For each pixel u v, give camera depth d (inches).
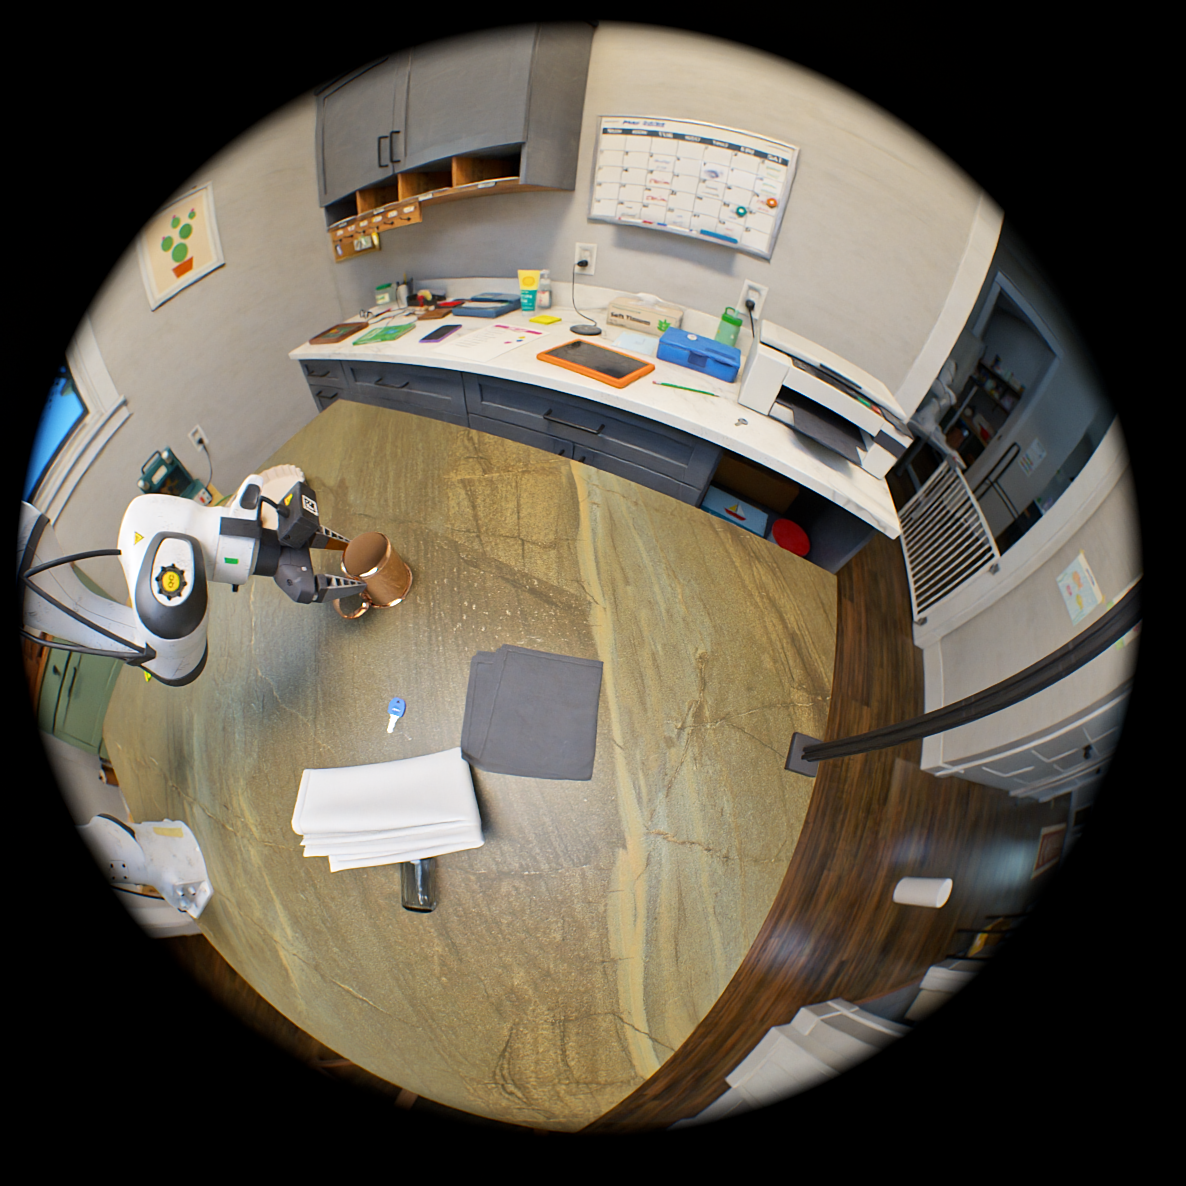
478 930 10.29
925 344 19.99
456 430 28.37
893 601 61.79
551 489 25.00
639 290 34.89
